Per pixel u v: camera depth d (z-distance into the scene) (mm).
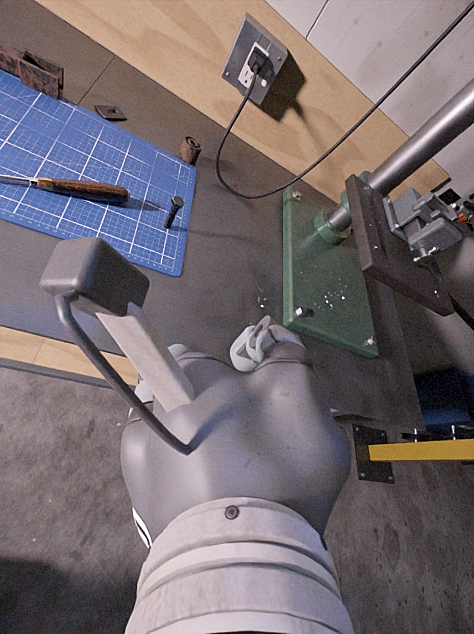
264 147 773
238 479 86
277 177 775
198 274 491
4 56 431
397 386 665
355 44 591
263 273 582
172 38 593
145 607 65
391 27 566
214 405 99
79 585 889
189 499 86
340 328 591
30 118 442
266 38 547
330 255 692
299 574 68
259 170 741
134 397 76
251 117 711
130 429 124
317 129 724
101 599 901
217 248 542
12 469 917
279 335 141
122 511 1020
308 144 757
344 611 68
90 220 423
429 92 652
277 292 580
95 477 1020
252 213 647
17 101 442
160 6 554
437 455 1433
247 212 639
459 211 818
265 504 82
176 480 90
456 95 475
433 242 455
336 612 64
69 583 880
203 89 668
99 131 505
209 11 555
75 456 1015
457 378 1902
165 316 425
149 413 79
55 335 339
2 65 441
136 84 620
